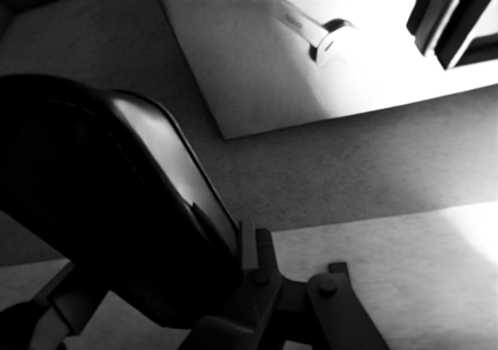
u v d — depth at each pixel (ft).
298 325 0.229
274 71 1.140
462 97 1.303
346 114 1.412
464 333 0.912
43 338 0.275
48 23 3.027
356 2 0.910
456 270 0.997
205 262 0.300
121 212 0.234
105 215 0.234
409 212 1.125
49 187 0.216
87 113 0.187
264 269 0.256
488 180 1.104
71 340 1.265
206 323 0.189
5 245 1.648
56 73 2.478
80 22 2.839
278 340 0.249
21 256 1.575
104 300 1.314
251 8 0.905
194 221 0.258
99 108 0.184
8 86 0.176
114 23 2.637
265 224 1.270
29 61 2.722
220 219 0.320
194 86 1.879
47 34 2.906
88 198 0.221
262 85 1.205
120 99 0.216
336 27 0.960
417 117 1.317
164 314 0.375
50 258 1.513
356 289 1.052
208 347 0.170
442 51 0.920
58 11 3.109
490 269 0.973
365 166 1.271
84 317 0.328
